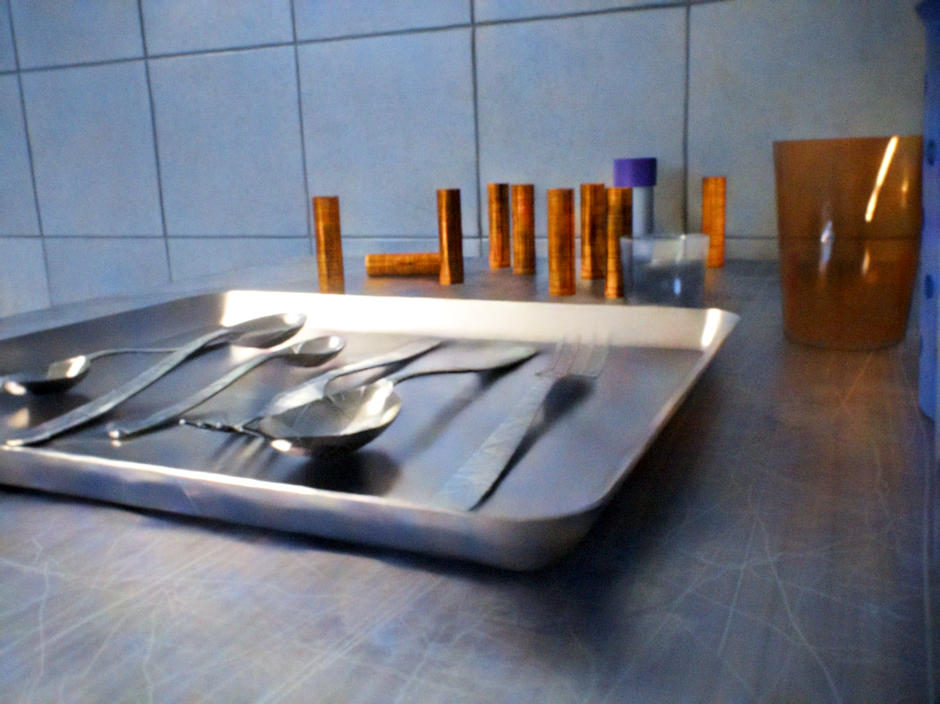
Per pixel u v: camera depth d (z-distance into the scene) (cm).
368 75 89.2
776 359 40.4
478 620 18.7
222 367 41.8
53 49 104.8
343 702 16.1
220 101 97.0
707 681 16.3
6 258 115.3
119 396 35.3
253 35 93.5
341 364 41.4
